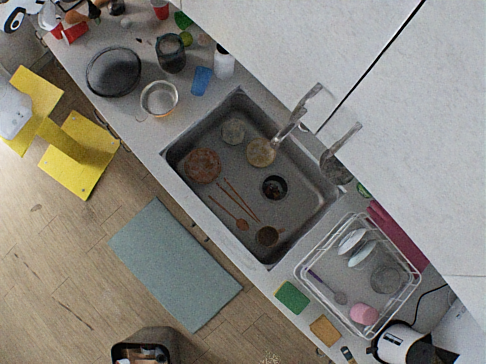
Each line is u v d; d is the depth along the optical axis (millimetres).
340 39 389
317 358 1861
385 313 1048
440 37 266
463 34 239
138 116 1207
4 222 1902
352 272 1130
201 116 1225
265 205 1369
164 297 1885
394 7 286
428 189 455
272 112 1242
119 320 1839
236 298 1918
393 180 522
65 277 1867
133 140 1187
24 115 1259
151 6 1318
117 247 1928
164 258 1937
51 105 1288
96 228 1949
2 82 1008
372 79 396
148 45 1274
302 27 429
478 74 255
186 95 1236
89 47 1260
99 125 2088
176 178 1168
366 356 1069
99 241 1933
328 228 1164
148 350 1391
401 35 306
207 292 1911
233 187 1376
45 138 1530
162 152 1210
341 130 547
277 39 497
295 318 1090
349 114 495
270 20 472
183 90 1240
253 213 1355
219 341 1855
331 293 1110
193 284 1916
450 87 299
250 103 1319
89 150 2035
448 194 421
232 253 1126
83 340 1788
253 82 1264
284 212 1368
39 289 1832
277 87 616
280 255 1210
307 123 626
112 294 1871
